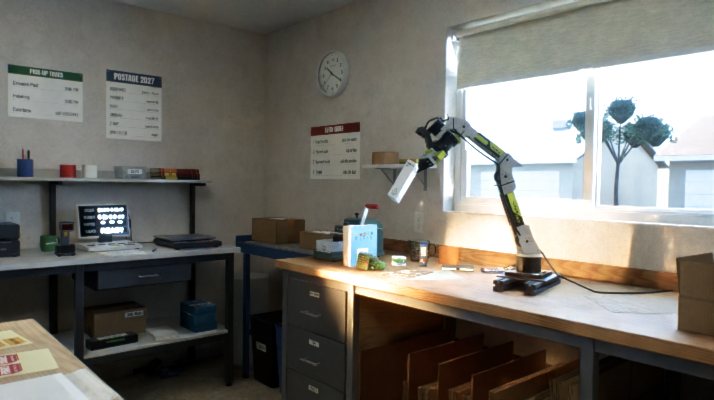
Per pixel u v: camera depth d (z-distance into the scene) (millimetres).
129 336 3145
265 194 4318
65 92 3382
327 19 3708
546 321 1674
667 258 2132
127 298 3672
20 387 1099
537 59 2602
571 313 1707
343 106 3592
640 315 1693
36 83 3278
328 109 3710
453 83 2991
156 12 3734
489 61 2804
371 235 2698
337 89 3565
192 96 3921
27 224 3275
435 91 3003
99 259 2926
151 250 3257
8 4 3175
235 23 4010
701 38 2086
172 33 3811
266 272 4319
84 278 3136
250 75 4220
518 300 1889
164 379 3594
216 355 4100
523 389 2031
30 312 3301
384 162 3087
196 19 3921
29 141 3268
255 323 3558
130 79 3634
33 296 3309
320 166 3778
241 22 3982
